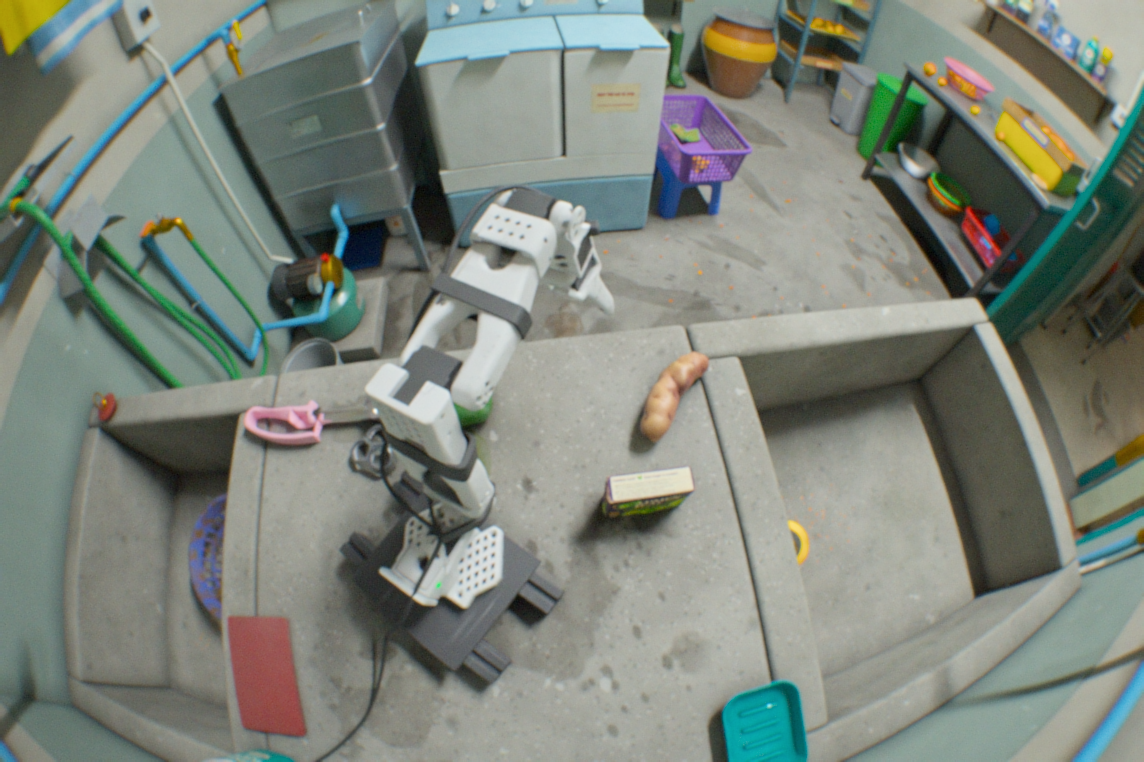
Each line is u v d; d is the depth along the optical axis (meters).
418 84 1.574
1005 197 1.514
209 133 0.926
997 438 0.586
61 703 0.207
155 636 0.514
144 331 0.724
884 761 0.274
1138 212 0.812
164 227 0.688
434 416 0.238
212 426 0.570
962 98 1.365
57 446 0.426
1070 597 0.354
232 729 0.315
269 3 1.068
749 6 2.295
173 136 0.767
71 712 0.206
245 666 0.359
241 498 0.479
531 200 0.306
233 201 1.030
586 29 1.210
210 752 0.286
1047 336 1.609
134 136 0.619
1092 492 0.997
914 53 1.807
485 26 1.254
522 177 1.542
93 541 0.437
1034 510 0.479
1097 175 0.580
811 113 2.539
